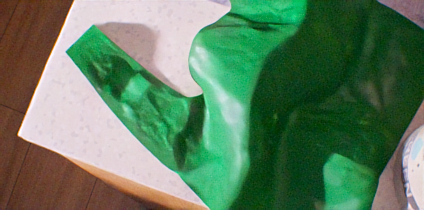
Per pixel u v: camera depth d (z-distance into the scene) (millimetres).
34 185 1313
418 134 516
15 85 1369
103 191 1310
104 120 578
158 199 769
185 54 593
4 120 1350
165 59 592
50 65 592
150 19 602
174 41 596
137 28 600
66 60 593
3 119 1350
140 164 568
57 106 582
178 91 584
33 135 575
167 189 562
